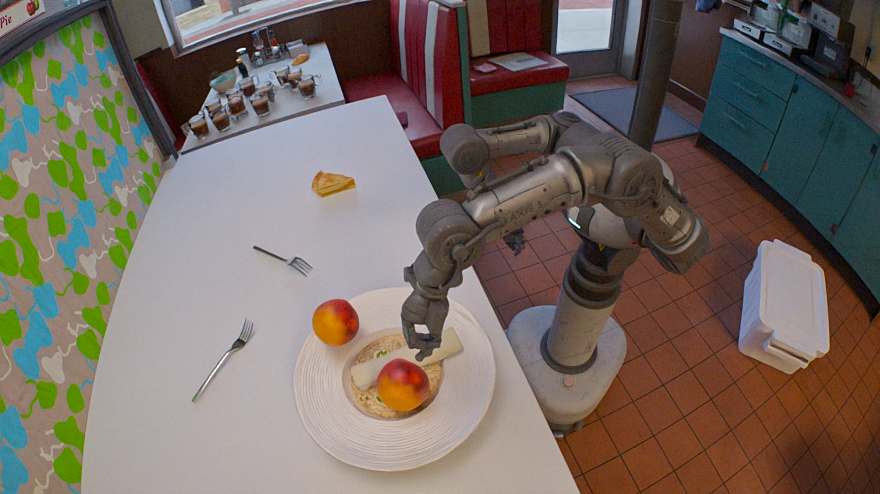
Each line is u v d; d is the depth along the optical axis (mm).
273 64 2012
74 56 649
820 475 841
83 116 707
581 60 3134
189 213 954
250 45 2099
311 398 525
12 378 364
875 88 1079
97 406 554
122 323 699
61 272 576
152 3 1653
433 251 375
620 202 401
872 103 1109
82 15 619
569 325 971
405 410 490
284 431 529
